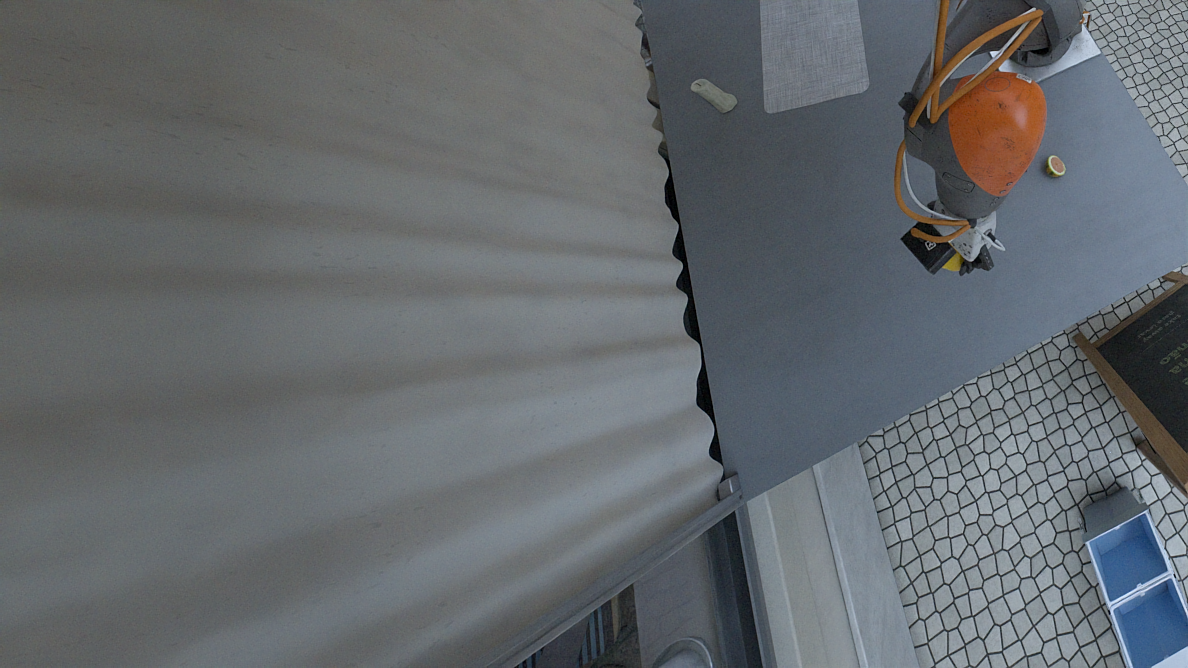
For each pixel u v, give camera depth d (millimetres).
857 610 1194
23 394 337
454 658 476
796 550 1040
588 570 622
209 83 488
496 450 587
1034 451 1559
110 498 343
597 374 739
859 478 1486
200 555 375
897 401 932
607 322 819
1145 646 1230
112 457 350
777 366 961
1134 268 1026
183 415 387
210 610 363
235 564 387
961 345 971
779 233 1070
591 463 678
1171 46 2180
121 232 397
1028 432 1581
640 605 939
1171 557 1444
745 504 1019
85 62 419
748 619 929
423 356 561
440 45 731
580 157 908
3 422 325
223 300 430
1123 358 1313
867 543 1370
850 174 1123
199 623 356
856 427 916
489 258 668
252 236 463
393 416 500
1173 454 838
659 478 781
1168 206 1079
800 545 1059
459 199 661
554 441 658
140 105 433
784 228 1074
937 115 419
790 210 1091
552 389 665
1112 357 1359
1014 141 411
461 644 483
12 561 308
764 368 960
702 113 1195
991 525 1483
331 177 540
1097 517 1385
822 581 1144
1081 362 1662
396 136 629
